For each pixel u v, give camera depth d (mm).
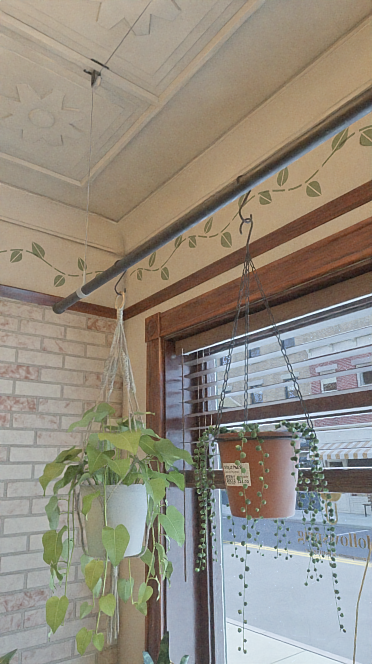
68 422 2087
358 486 1296
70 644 1880
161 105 1598
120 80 1499
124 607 1999
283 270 1545
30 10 1272
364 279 1369
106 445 1035
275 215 1642
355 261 1342
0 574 1785
